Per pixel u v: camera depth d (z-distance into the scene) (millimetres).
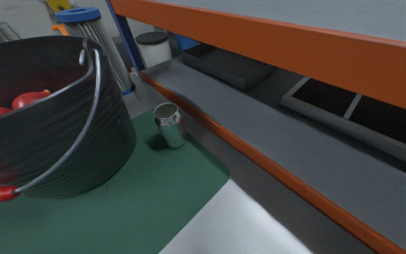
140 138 405
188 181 319
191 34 287
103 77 225
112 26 1668
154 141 397
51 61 330
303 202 287
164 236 255
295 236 252
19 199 307
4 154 158
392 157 333
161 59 1827
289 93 459
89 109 208
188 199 295
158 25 351
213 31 245
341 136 378
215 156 363
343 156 340
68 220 277
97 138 241
